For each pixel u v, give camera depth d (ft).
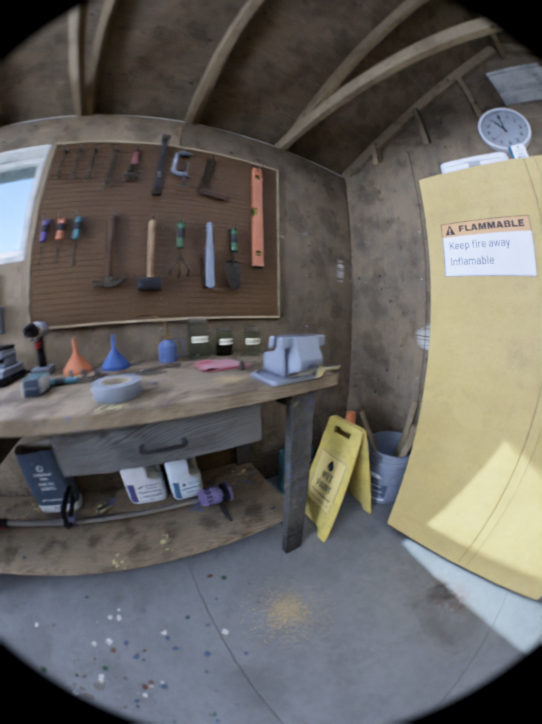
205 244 3.183
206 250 2.980
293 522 2.546
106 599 1.347
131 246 2.629
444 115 2.203
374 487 3.554
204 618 1.478
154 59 1.346
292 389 1.978
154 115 2.433
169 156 2.582
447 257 2.032
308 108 2.842
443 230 1.993
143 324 2.964
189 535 2.219
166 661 0.764
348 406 5.485
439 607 1.195
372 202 4.158
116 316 2.679
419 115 2.514
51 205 1.850
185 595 1.779
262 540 2.907
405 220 3.615
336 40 1.374
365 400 5.018
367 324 4.825
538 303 1.226
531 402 1.328
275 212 3.708
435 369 2.339
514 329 1.489
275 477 4.607
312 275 4.418
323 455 3.357
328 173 4.331
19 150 1.232
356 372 5.210
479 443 1.815
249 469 3.763
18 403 1.101
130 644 0.839
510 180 1.117
